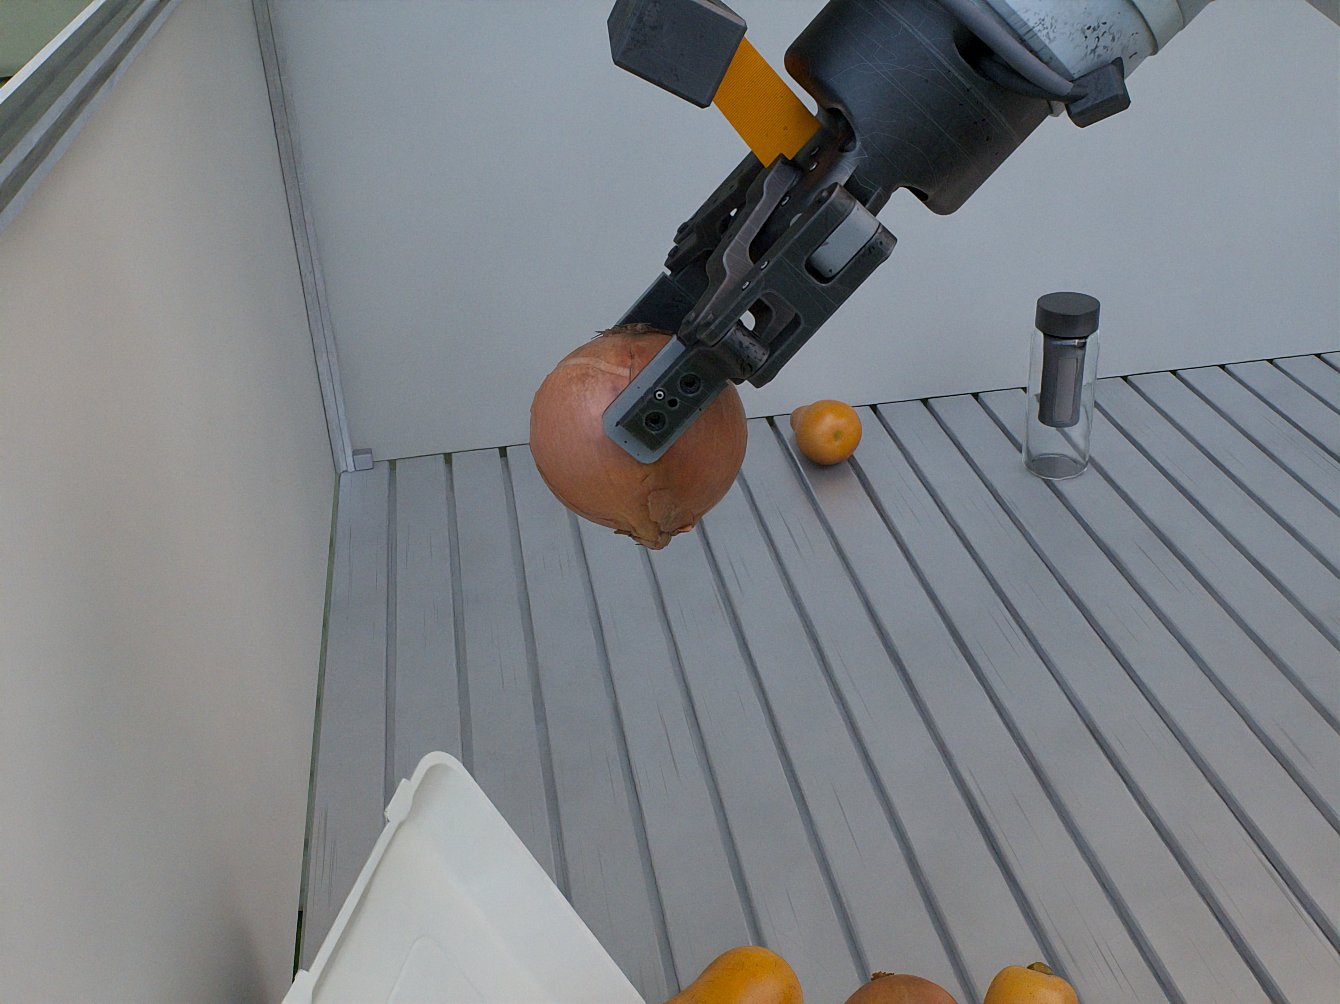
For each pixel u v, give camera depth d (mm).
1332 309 1687
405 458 1748
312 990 610
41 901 485
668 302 527
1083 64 427
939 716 1144
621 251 1515
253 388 1066
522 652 1248
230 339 992
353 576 1371
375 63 1389
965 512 1423
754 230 450
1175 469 1480
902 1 431
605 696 1189
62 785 521
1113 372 1678
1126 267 1618
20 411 524
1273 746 1100
